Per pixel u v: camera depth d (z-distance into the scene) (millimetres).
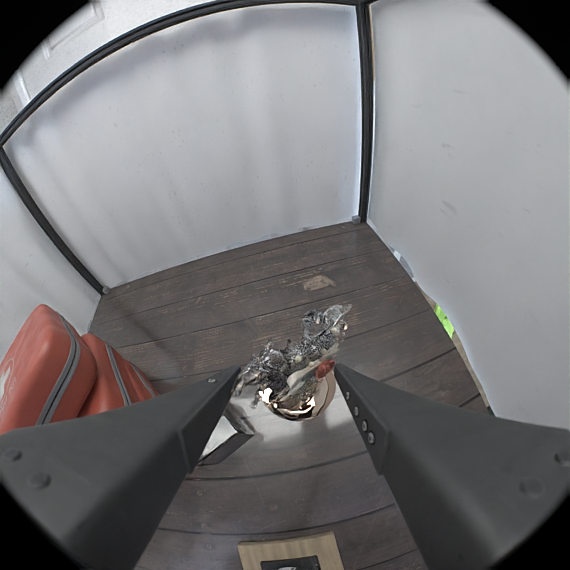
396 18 150
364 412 60
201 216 490
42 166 248
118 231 451
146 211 436
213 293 477
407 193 375
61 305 383
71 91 175
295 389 121
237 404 315
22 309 259
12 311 229
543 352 143
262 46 239
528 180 130
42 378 114
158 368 370
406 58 197
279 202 509
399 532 152
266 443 271
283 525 186
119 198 389
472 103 148
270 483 231
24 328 158
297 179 480
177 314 452
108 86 208
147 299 498
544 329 142
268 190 487
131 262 531
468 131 178
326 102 345
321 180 487
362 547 148
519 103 94
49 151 232
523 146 119
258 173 454
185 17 150
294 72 290
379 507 185
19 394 89
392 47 202
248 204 500
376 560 129
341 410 290
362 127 382
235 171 429
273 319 413
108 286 551
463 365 290
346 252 504
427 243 355
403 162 344
